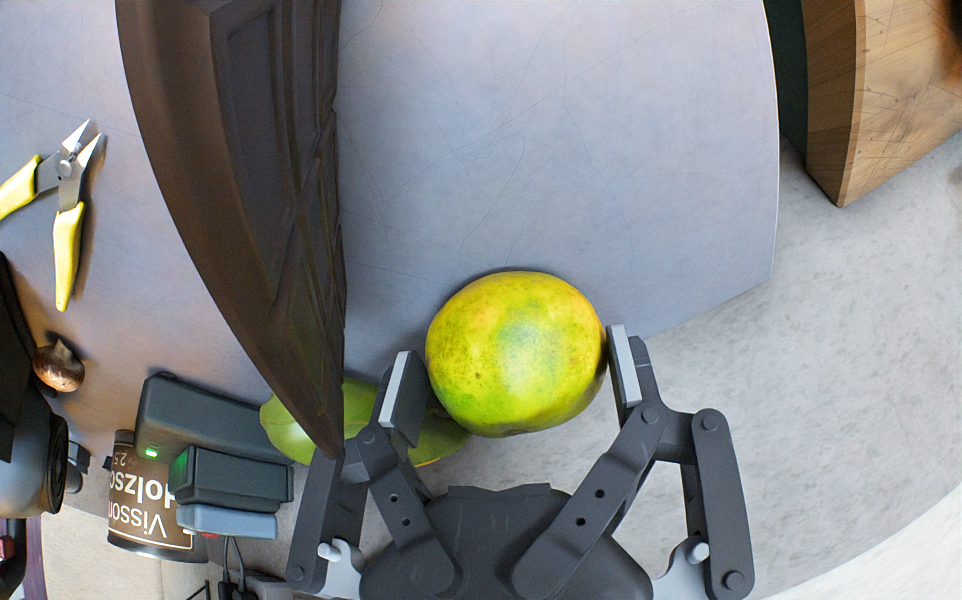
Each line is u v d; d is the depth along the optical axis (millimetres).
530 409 128
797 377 179
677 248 166
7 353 79
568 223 141
